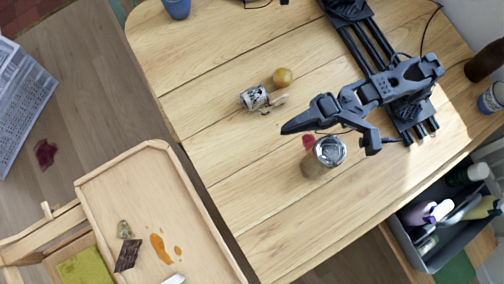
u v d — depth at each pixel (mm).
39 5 1734
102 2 1743
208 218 750
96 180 770
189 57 855
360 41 890
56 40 1675
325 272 1448
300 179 790
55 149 1527
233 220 761
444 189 1097
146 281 720
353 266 1458
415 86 564
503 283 1270
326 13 876
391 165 808
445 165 843
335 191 786
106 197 761
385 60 879
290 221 765
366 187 792
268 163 796
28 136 1537
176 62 850
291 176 791
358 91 562
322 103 522
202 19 885
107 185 768
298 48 874
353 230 794
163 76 839
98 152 1535
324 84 852
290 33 885
